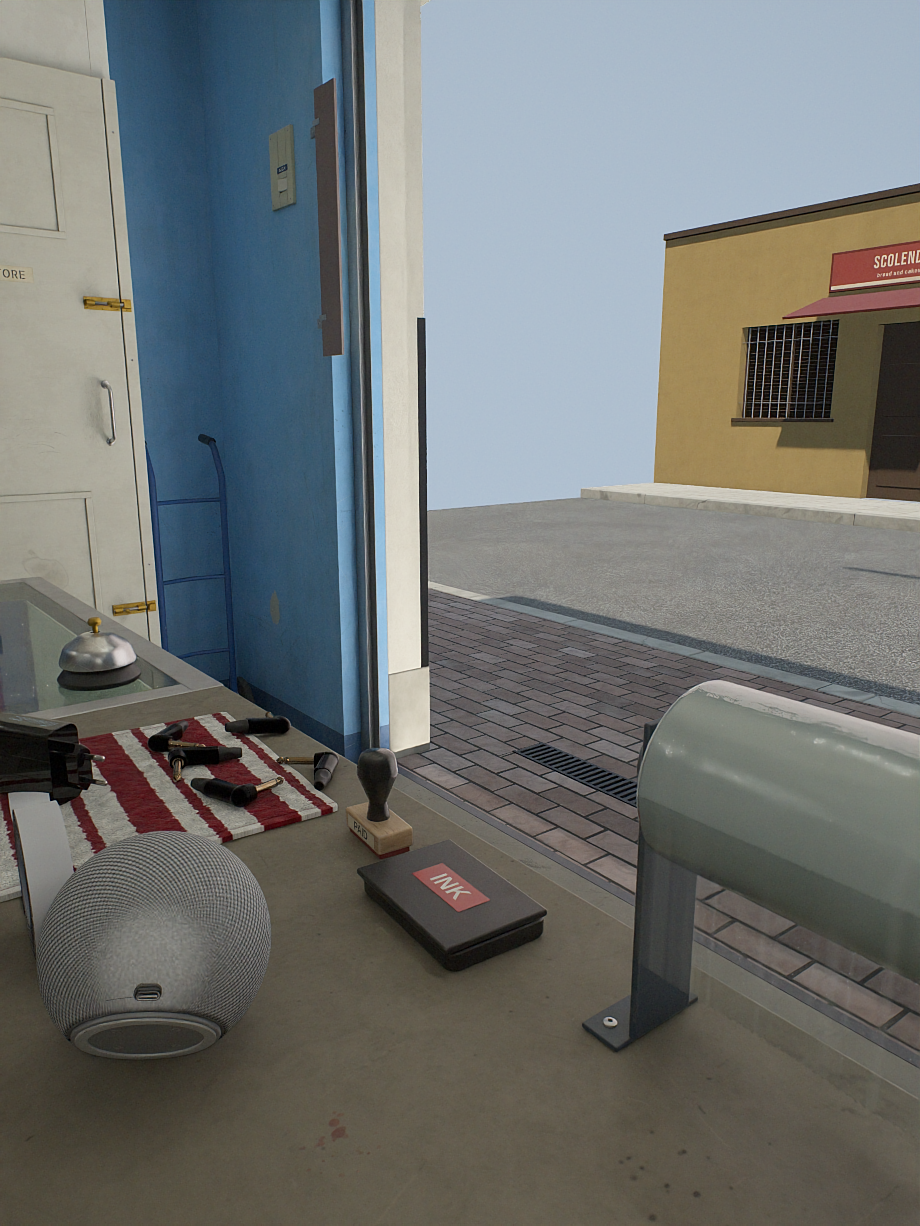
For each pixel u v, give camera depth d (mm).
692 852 339
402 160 2704
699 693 358
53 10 2312
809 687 3925
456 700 3753
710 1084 383
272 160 2770
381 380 2798
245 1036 412
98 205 2422
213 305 3277
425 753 3172
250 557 3353
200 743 764
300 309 2787
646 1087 381
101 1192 331
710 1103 372
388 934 492
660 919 400
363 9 2541
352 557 2850
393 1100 374
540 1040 409
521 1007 432
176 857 381
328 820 629
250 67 2821
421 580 3034
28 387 2397
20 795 504
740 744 327
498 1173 338
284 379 2937
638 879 388
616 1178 336
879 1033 1743
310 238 2678
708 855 332
